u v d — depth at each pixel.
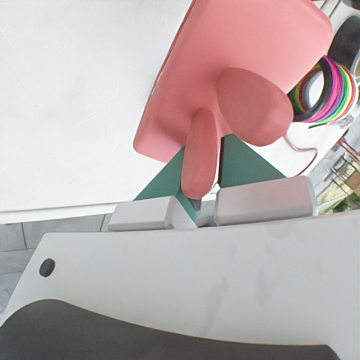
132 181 0.275
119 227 0.066
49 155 0.184
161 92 0.071
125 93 0.180
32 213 0.224
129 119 0.203
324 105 0.196
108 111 0.185
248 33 0.051
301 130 0.426
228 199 0.053
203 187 0.057
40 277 0.054
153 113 0.079
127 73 0.167
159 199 0.065
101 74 0.156
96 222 1.550
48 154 0.183
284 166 0.536
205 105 0.073
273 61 0.056
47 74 0.134
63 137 0.179
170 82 0.067
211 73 0.063
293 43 0.051
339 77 0.188
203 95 0.070
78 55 0.136
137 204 0.069
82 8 0.113
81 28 0.123
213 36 0.053
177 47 0.059
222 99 0.055
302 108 0.285
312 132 0.470
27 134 0.158
